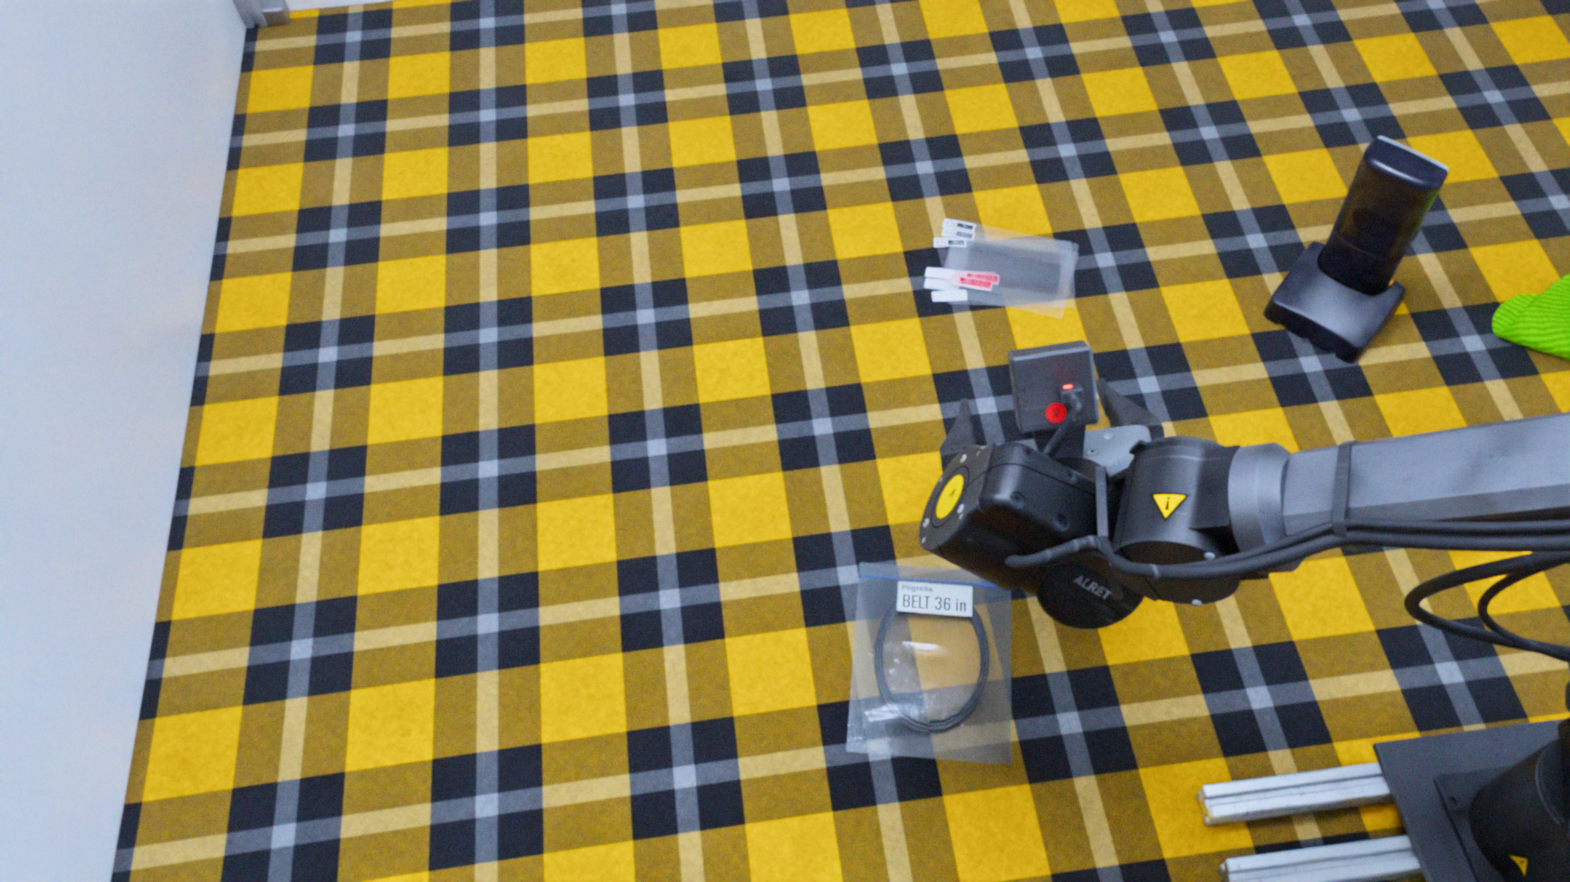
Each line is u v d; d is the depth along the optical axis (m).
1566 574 0.849
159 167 0.959
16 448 0.724
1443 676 0.812
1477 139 1.066
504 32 1.176
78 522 0.779
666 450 0.921
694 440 0.925
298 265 1.028
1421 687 0.809
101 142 0.873
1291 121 1.084
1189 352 0.956
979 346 0.965
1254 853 0.756
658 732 0.806
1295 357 0.950
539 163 1.083
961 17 1.170
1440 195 1.033
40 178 0.789
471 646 0.842
